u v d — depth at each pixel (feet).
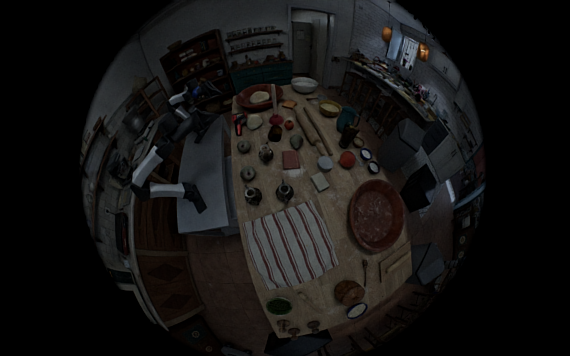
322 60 6.989
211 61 4.308
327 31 4.509
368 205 1.667
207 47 3.650
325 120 2.663
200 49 3.705
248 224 1.681
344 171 2.027
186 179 2.341
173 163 4.396
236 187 1.974
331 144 2.316
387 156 4.402
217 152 2.644
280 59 5.143
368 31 3.456
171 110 1.990
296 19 6.744
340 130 2.373
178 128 1.090
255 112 2.905
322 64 7.263
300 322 0.830
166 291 1.220
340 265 1.313
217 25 2.747
